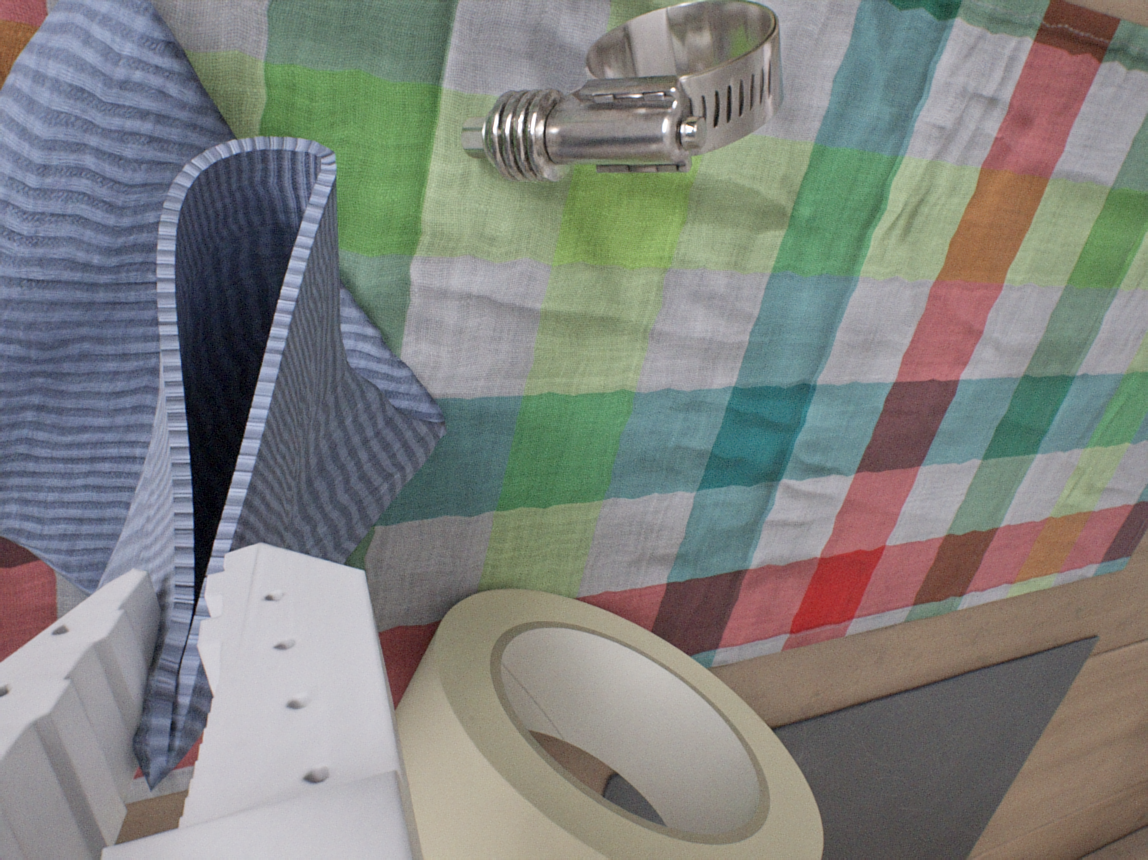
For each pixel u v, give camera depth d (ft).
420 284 0.737
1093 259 1.165
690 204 0.825
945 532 1.323
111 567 0.475
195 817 0.228
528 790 0.683
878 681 1.461
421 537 0.867
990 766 1.855
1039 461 1.348
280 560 0.350
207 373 0.561
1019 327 1.160
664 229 0.825
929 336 1.082
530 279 0.785
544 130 0.640
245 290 0.536
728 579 1.129
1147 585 1.802
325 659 0.285
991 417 1.231
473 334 0.784
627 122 0.611
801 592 1.221
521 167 0.650
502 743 0.718
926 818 1.828
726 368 0.947
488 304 0.777
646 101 0.611
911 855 1.890
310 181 0.460
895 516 1.239
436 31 0.646
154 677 0.340
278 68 0.612
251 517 0.381
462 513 0.876
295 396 0.433
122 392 0.642
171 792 0.874
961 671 1.590
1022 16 0.907
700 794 0.916
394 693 0.951
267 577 0.338
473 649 0.818
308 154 0.441
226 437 0.633
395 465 0.738
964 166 0.970
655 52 0.730
